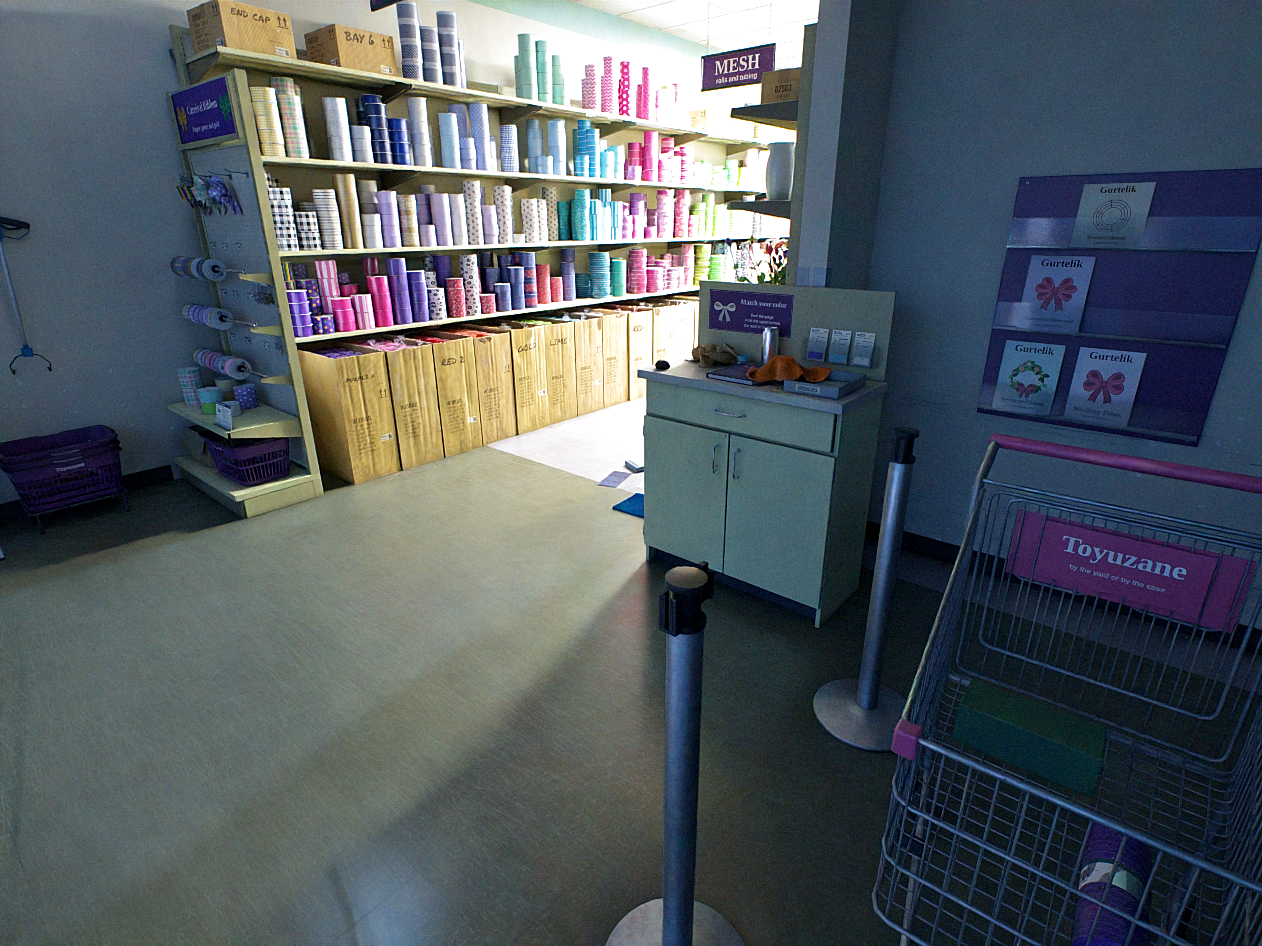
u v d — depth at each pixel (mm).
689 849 1203
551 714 2087
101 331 3582
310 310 3973
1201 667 2297
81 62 3288
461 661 2340
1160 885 1545
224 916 1482
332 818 1725
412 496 3752
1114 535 1220
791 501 2425
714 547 2725
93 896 1527
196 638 2475
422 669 2299
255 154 3136
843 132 2396
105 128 3411
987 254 2566
